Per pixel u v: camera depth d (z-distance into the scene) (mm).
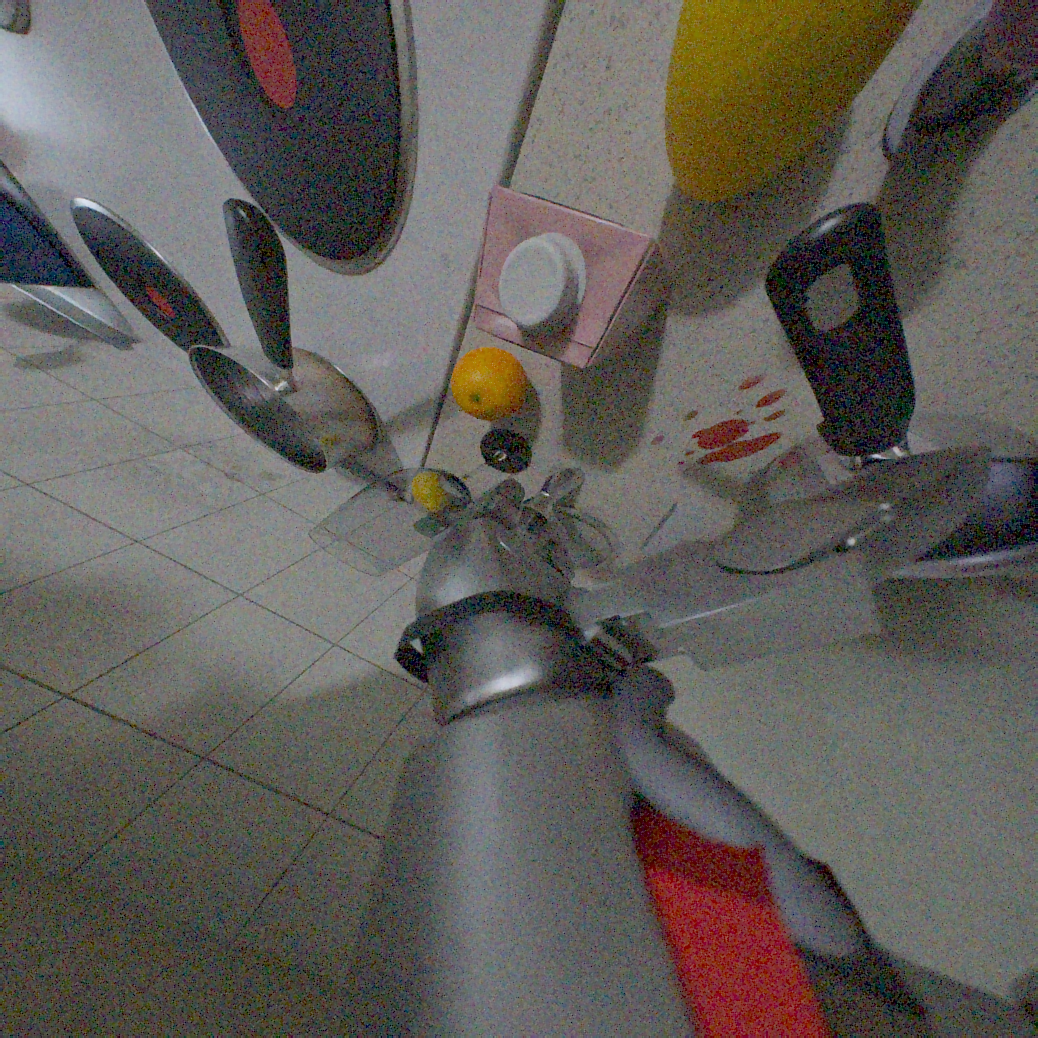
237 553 353
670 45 102
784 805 492
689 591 52
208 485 384
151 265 296
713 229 130
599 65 111
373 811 277
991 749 498
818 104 80
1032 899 392
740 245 131
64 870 198
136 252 290
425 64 128
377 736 310
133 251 291
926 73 89
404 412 321
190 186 218
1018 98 86
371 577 406
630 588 61
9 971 151
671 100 89
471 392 192
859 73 76
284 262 134
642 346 177
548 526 193
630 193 132
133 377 426
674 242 138
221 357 283
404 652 62
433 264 190
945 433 115
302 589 360
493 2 110
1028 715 498
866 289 65
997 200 100
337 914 235
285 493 423
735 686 613
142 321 403
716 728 525
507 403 201
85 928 179
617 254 82
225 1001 179
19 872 188
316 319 269
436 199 163
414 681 355
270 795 256
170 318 360
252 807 248
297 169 175
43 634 253
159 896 207
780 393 166
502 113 130
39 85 206
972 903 416
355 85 137
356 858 256
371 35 124
